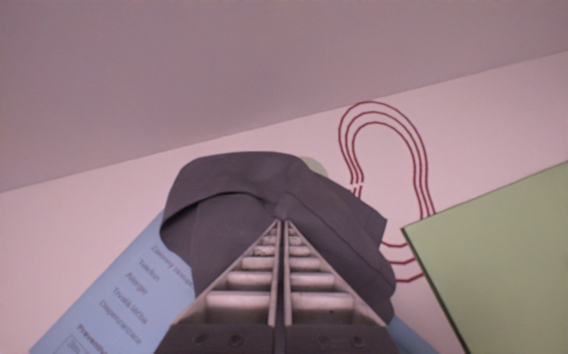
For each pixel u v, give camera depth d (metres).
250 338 0.065
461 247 0.258
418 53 0.279
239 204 0.182
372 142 0.318
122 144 0.267
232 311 0.085
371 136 0.322
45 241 0.262
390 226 0.277
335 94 0.305
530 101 0.350
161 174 0.294
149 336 0.193
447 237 0.262
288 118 0.324
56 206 0.276
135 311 0.197
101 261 0.255
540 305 0.239
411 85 0.343
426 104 0.344
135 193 0.284
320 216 0.188
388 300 0.210
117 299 0.198
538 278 0.248
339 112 0.335
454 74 0.351
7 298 0.240
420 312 0.244
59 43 0.154
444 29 0.254
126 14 0.151
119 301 0.198
